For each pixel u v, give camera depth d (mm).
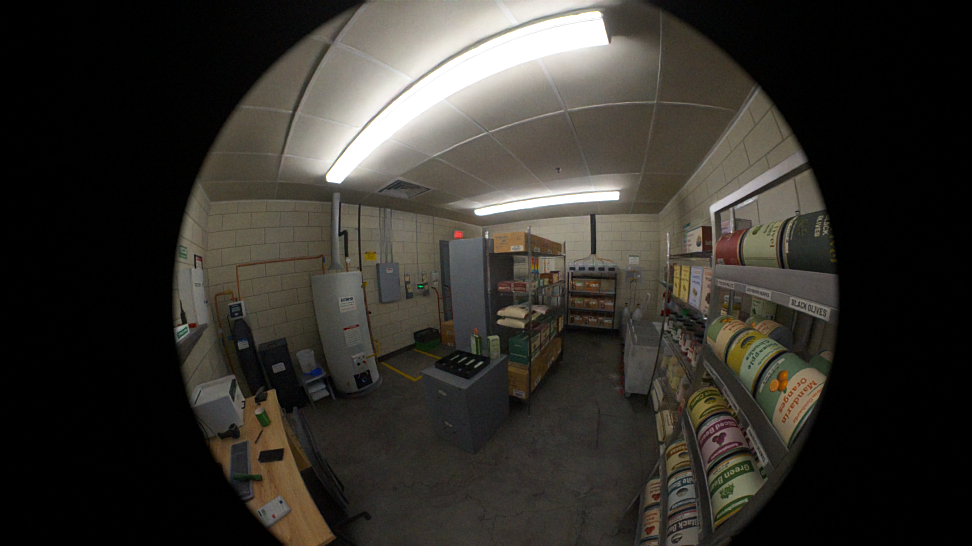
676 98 606
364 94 643
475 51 490
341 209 2283
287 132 621
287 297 1748
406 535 654
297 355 1701
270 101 311
